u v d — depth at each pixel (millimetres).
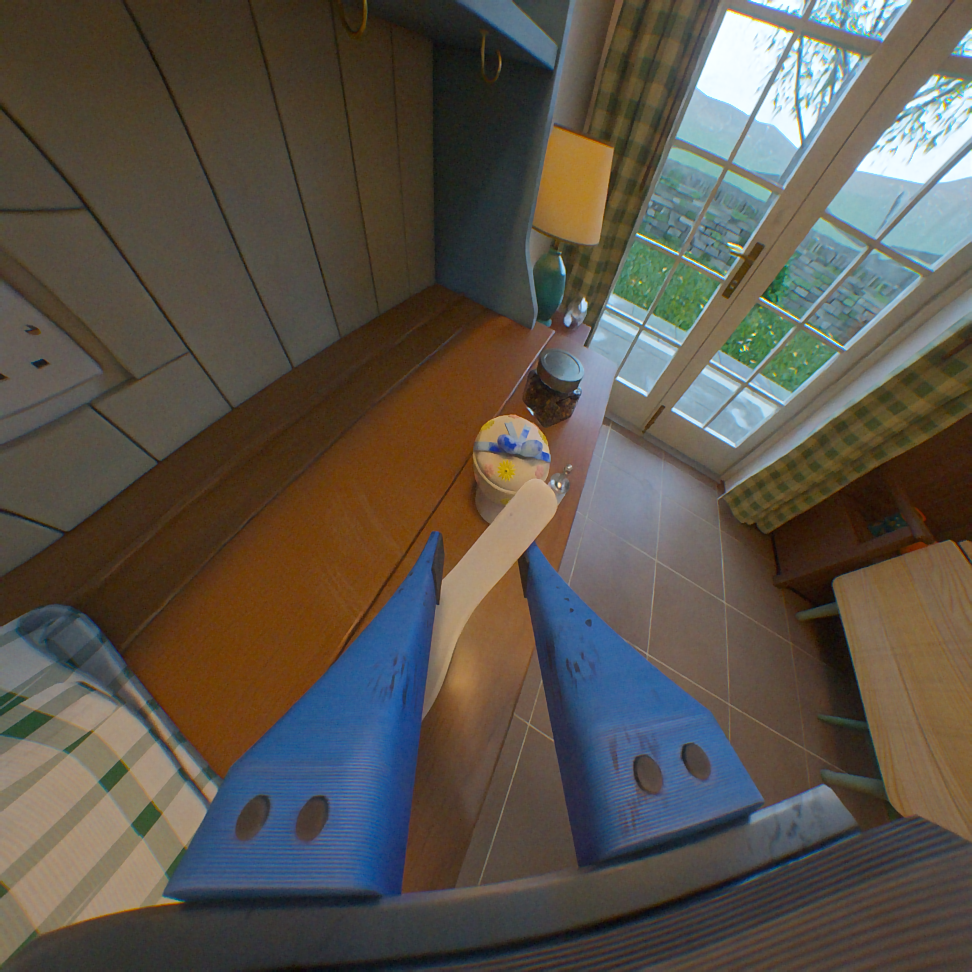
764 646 1212
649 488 1618
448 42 298
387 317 459
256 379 311
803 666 1191
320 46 221
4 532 163
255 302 275
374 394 356
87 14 127
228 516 237
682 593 1284
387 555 251
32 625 146
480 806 173
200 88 170
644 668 51
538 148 347
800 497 1372
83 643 159
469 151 385
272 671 187
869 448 1030
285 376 342
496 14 184
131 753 137
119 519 211
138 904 112
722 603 1296
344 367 373
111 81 138
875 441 1006
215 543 222
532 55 246
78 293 158
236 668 182
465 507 295
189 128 174
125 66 140
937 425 874
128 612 180
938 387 796
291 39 201
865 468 1096
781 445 1429
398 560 252
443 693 204
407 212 414
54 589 173
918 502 1117
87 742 131
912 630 818
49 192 135
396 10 204
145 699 155
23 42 119
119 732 139
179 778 139
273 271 279
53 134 130
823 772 937
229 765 154
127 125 149
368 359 380
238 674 180
